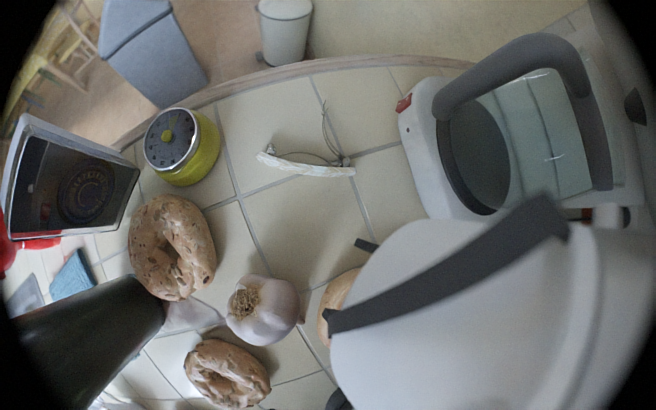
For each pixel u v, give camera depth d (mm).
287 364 155
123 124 785
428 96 153
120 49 316
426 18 319
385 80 191
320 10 707
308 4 659
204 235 127
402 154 190
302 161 167
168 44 497
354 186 178
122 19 218
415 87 157
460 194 152
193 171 127
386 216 183
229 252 150
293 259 162
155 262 112
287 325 110
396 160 188
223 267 148
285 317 110
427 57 211
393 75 194
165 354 123
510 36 179
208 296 142
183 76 740
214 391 112
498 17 174
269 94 162
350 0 499
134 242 104
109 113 738
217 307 144
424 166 160
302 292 163
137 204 128
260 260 156
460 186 152
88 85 624
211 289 144
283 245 161
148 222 108
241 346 146
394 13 390
